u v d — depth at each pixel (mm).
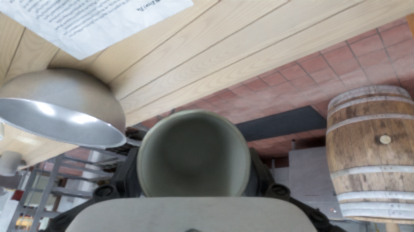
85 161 1815
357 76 1726
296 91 1992
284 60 303
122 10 255
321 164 2615
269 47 284
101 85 376
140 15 259
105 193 128
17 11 273
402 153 1500
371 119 1663
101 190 128
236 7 237
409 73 1636
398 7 219
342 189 1711
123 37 294
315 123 2504
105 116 342
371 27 242
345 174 1682
